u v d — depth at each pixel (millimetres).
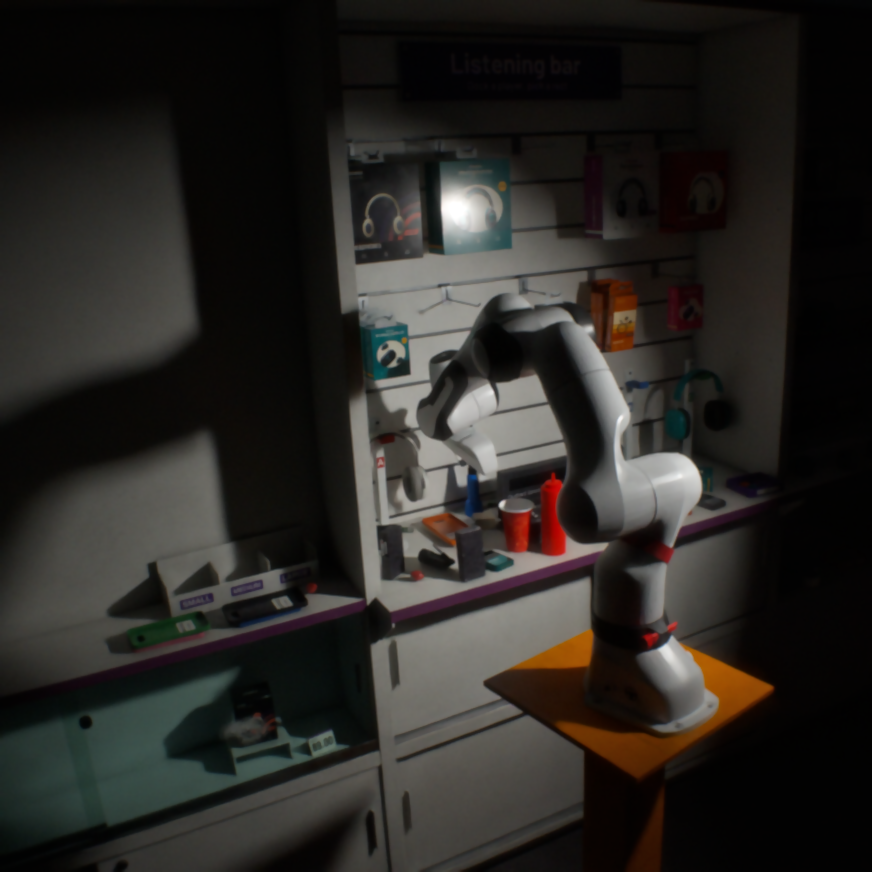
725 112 2254
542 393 2329
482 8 1800
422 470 2022
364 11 1760
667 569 2235
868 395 2976
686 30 2223
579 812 2304
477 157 2074
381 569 1961
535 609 2087
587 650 1549
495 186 1928
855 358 2896
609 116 2216
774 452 2330
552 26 2079
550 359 1362
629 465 1308
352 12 1763
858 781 2494
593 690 1404
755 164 2201
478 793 2150
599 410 1322
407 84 1936
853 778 2508
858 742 2665
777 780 2529
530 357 1413
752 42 2128
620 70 2183
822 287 2737
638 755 1263
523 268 2208
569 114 2161
